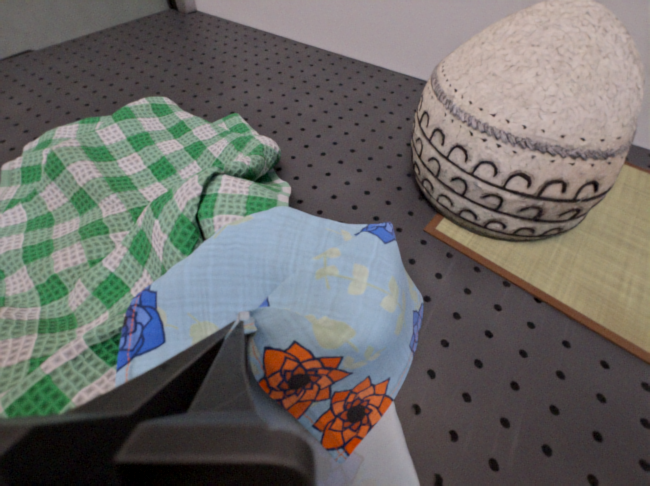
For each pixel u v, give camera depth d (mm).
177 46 493
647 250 252
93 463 56
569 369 195
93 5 788
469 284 232
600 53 176
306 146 338
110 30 530
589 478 166
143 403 69
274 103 390
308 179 302
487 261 242
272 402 176
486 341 205
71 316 204
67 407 144
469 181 224
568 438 172
